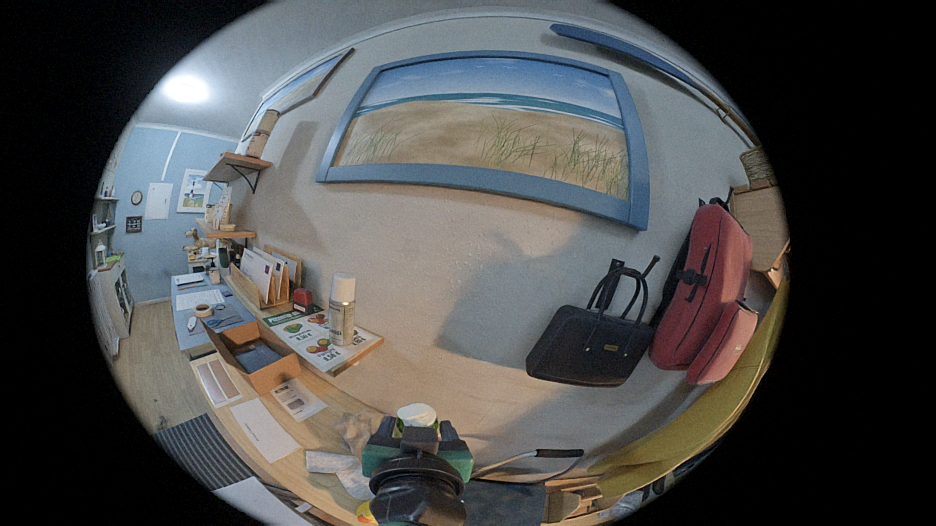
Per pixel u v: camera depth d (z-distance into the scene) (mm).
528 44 172
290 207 435
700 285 104
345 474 164
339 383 462
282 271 375
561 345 200
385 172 305
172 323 672
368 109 315
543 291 269
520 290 281
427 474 52
